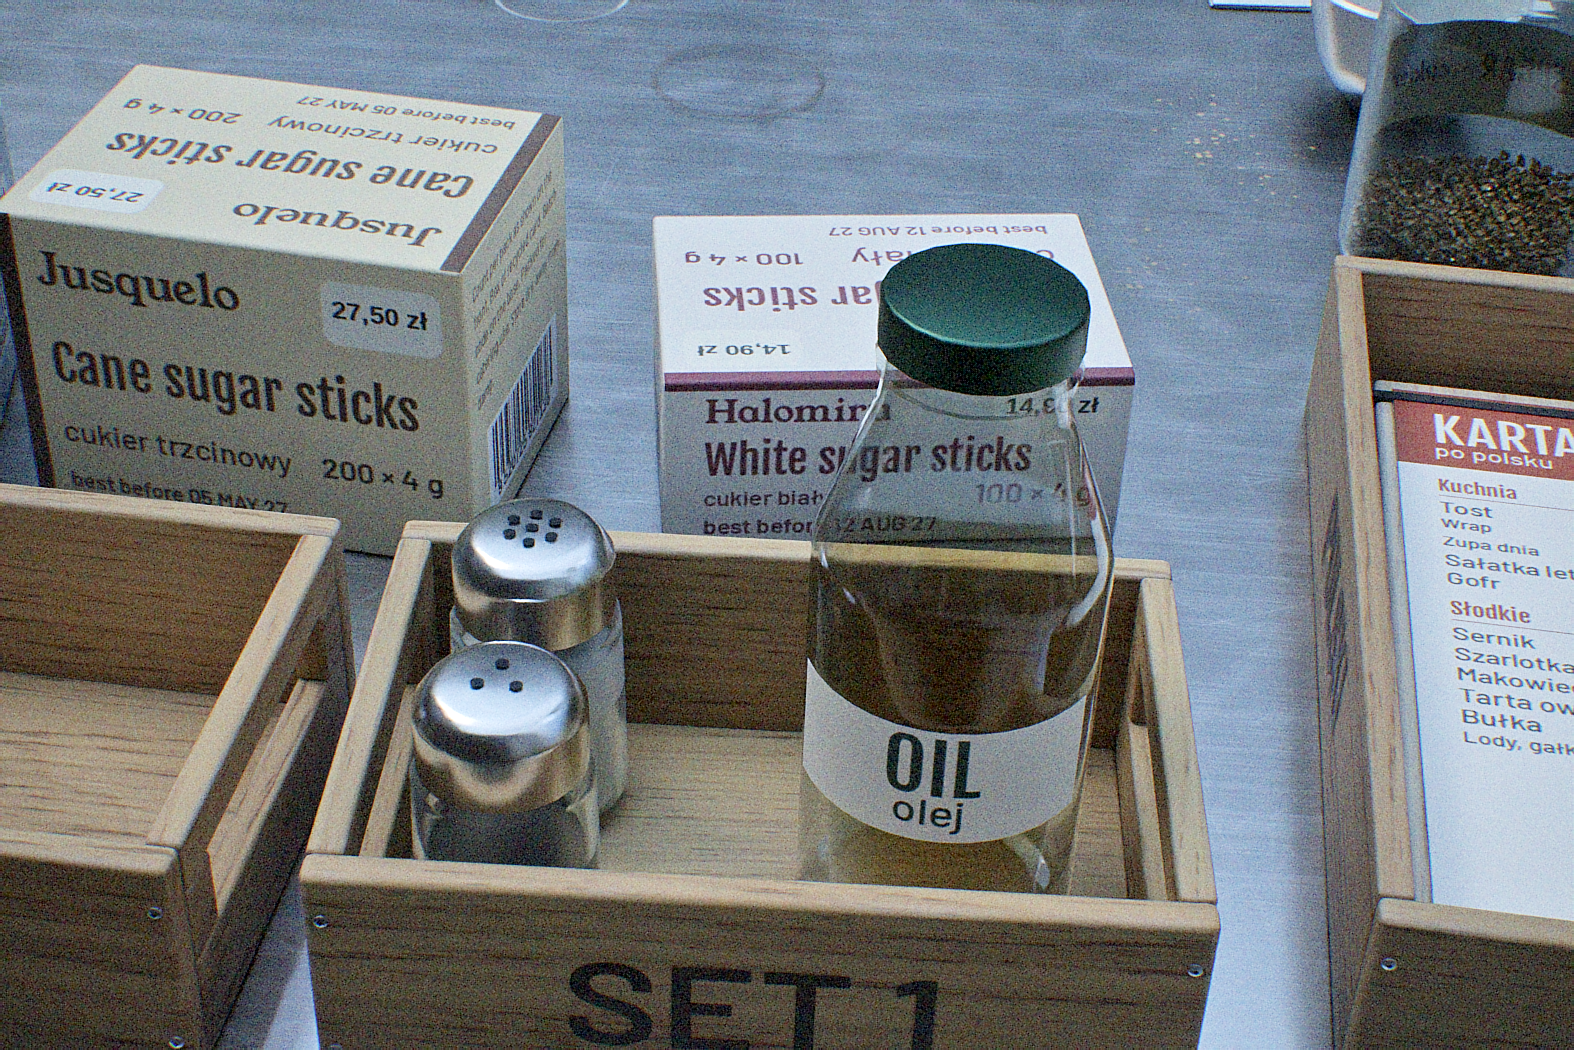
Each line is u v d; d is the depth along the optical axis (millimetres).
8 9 962
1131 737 577
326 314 628
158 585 590
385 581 662
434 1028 503
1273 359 775
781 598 581
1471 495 674
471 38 954
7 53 929
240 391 648
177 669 606
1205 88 940
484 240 629
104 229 627
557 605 528
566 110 904
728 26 972
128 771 584
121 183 645
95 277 636
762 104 914
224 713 520
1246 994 547
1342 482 635
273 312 631
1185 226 846
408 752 563
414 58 937
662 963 489
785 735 603
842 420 659
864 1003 493
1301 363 773
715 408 654
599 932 485
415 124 679
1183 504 706
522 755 484
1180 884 487
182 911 491
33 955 499
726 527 677
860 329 674
